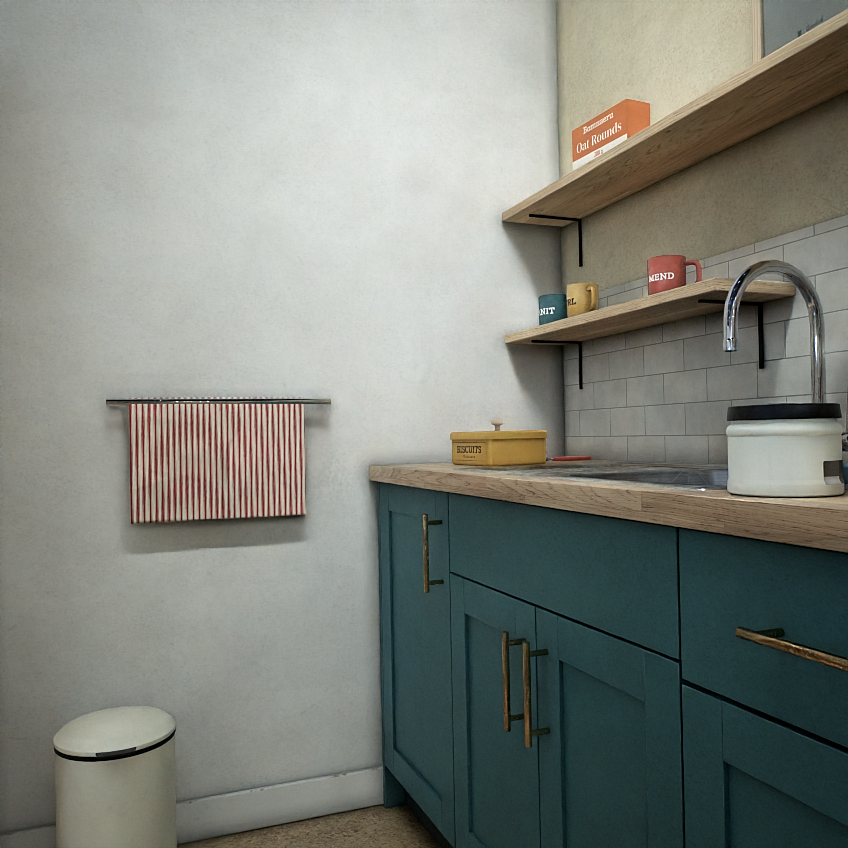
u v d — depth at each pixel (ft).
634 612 3.508
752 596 2.853
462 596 5.261
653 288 5.615
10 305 5.980
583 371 7.347
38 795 6.004
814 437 2.845
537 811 4.358
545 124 7.689
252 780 6.586
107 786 5.285
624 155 5.714
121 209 6.275
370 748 6.961
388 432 7.061
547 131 7.696
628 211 6.712
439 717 5.746
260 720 6.617
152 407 6.174
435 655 5.799
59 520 6.082
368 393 6.998
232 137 6.598
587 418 7.297
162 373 6.370
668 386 6.222
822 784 2.582
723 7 5.636
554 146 7.722
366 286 7.005
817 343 4.457
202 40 6.520
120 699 6.223
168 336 6.391
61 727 6.068
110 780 5.290
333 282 6.896
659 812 3.368
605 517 3.705
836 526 2.437
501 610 4.729
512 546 4.582
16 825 5.947
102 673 6.178
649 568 3.404
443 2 7.313
